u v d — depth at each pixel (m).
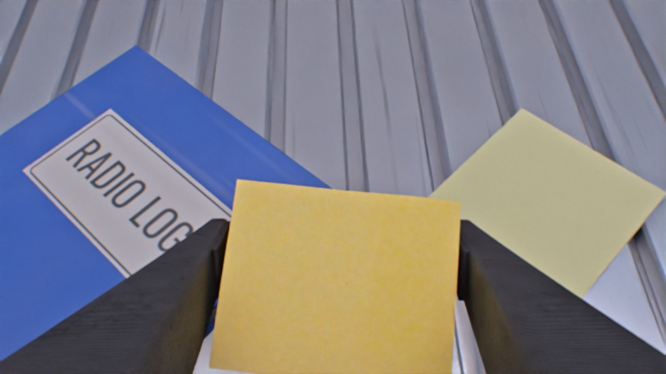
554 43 0.312
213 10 0.360
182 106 0.277
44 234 0.240
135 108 0.278
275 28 0.348
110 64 0.296
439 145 0.288
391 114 0.288
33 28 0.341
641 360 0.079
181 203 0.245
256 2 0.344
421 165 0.269
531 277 0.104
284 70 0.312
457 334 0.224
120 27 0.338
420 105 0.292
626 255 0.238
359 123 0.302
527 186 0.251
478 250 0.116
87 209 0.245
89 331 0.087
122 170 0.256
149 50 0.326
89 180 0.254
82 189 0.252
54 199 0.249
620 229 0.236
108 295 0.098
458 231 0.118
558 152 0.261
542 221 0.241
